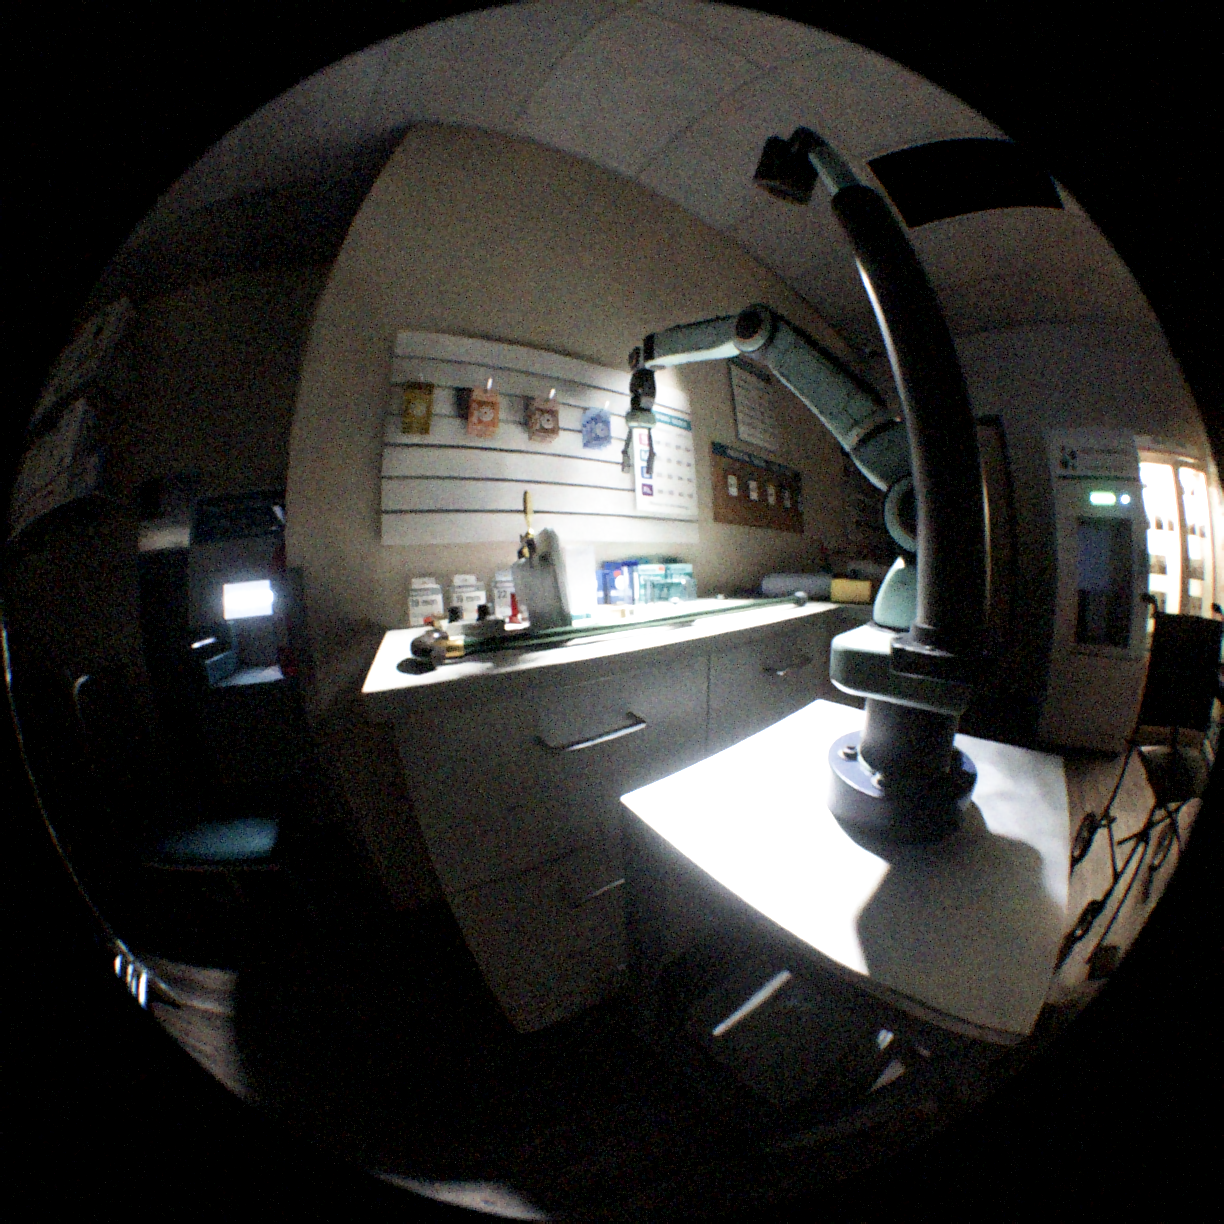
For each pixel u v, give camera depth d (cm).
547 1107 24.3
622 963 50.2
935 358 13.8
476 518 75.8
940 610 16.7
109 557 55.6
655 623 52.0
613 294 91.5
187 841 32.5
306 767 102.2
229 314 73.1
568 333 85.0
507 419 77.2
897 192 58.2
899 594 24.9
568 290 83.1
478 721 35.2
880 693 21.0
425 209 54.5
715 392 118.6
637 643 45.1
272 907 57.3
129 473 58.0
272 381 99.6
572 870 42.6
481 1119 18.1
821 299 161.1
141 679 70.8
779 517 141.5
